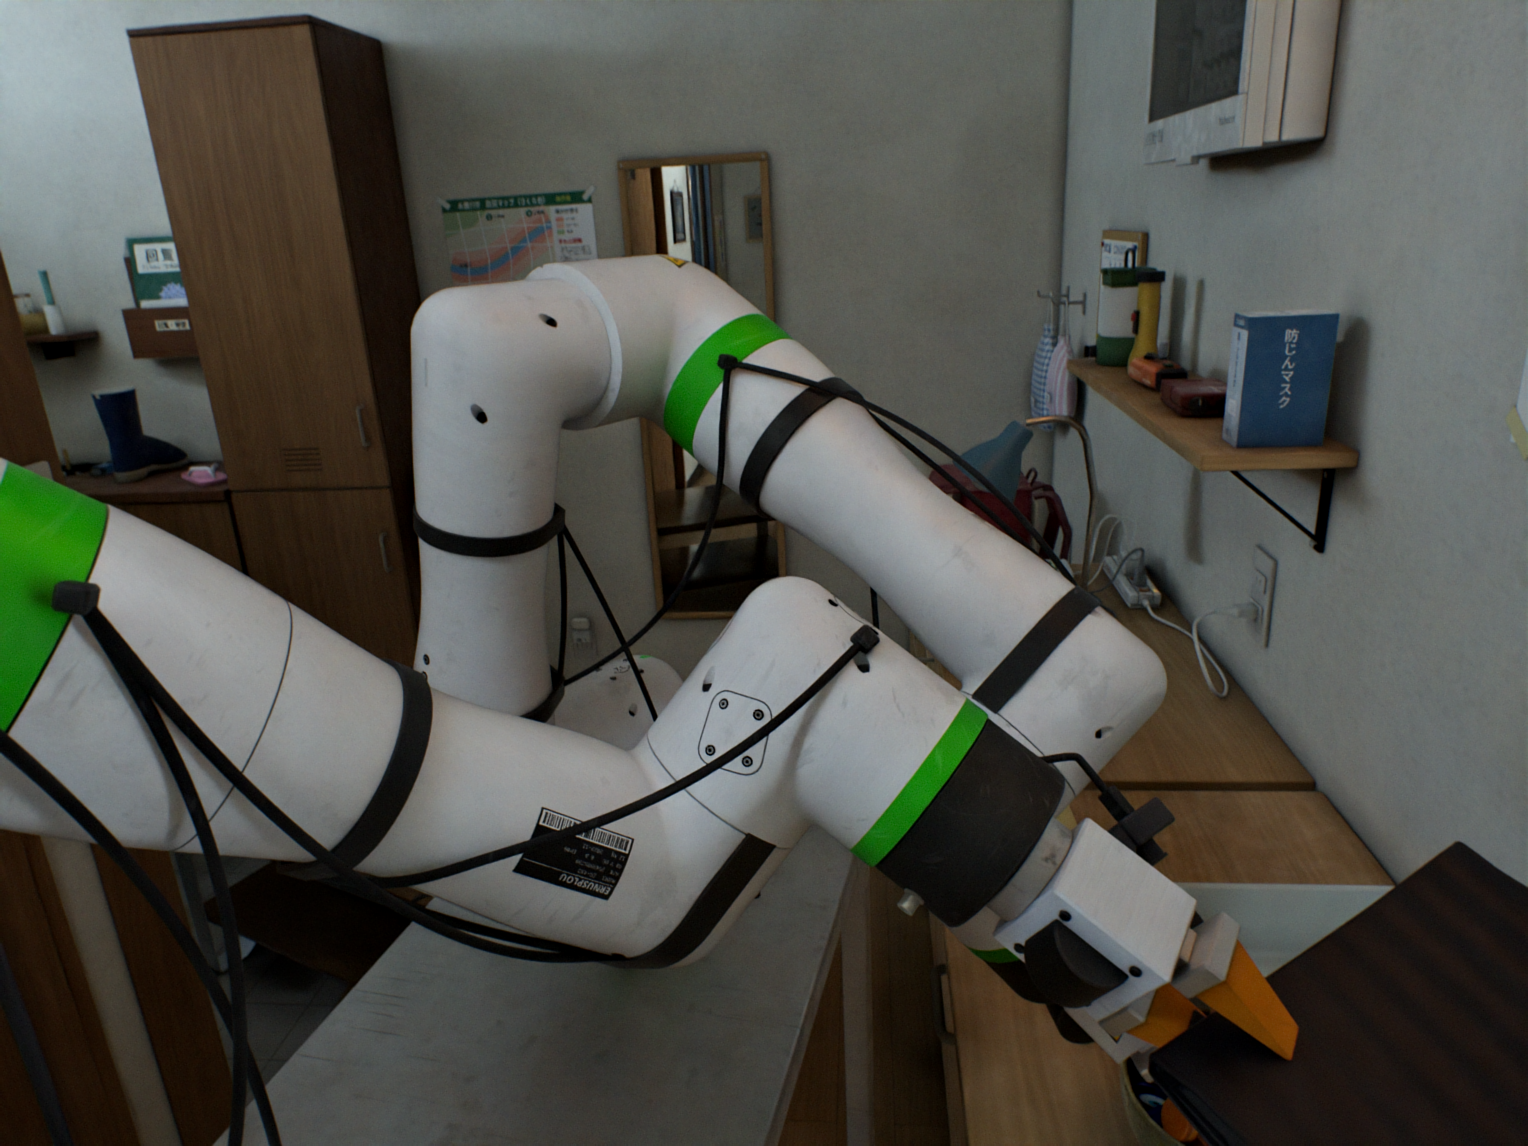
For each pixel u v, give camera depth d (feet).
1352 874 3.651
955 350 9.879
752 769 1.716
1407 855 3.531
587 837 1.614
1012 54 8.999
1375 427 3.703
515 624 2.576
